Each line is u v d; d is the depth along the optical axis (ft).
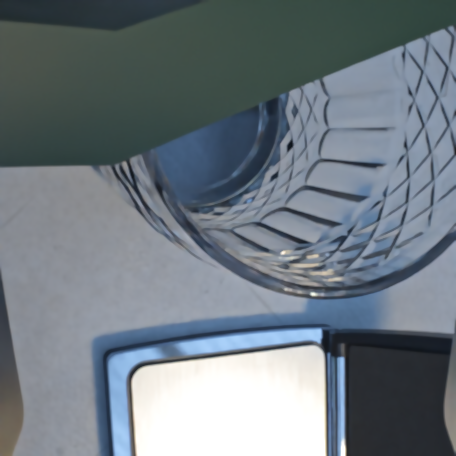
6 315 0.347
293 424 0.847
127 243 0.800
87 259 0.787
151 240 0.809
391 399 0.826
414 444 0.816
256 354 0.825
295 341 0.846
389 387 0.826
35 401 0.780
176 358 0.800
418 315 0.929
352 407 0.852
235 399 0.821
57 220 0.774
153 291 0.814
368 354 0.835
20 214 0.761
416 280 0.923
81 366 0.794
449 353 0.789
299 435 0.851
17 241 0.762
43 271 0.773
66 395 0.791
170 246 0.816
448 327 0.945
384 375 0.827
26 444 0.780
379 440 0.838
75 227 0.781
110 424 0.792
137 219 0.802
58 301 0.781
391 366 0.822
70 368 0.790
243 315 0.851
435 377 0.797
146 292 0.811
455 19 0.174
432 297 0.933
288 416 0.844
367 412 0.842
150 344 0.804
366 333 0.821
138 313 0.810
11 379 0.352
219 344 0.814
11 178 0.755
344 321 0.894
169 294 0.820
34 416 0.781
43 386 0.782
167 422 0.797
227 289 0.842
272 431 0.839
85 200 0.782
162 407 0.794
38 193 0.765
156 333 0.819
